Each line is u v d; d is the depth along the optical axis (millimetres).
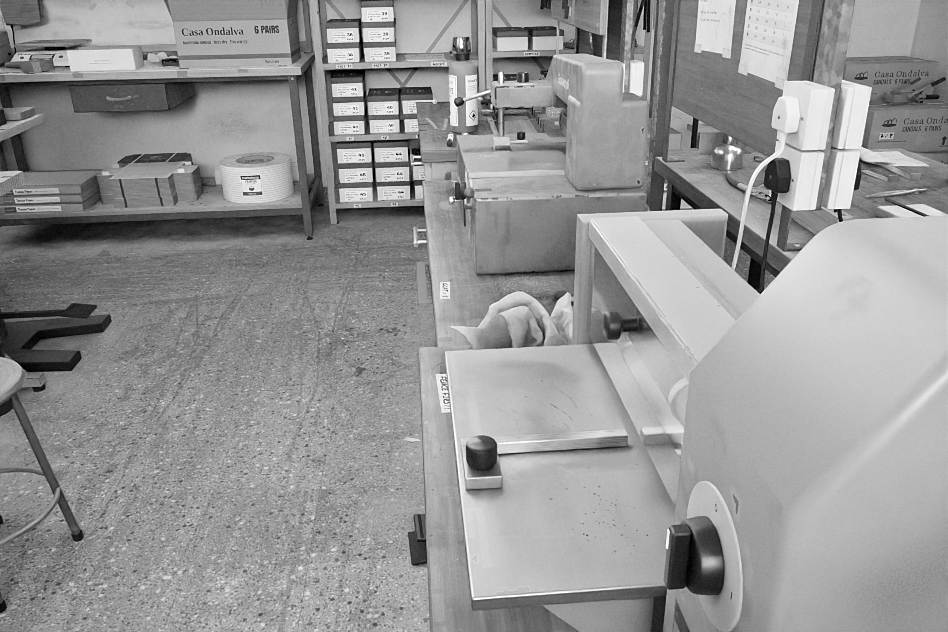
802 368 386
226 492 2228
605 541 583
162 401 2702
